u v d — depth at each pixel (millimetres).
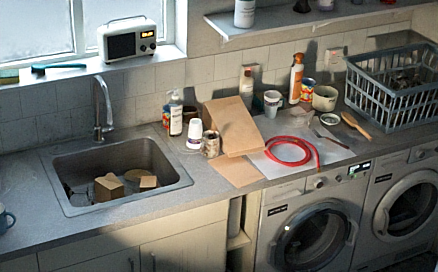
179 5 2795
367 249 3293
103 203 2413
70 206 2389
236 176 2602
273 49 3052
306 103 3153
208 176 2596
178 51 2866
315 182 2798
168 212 2426
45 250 2295
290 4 2940
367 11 2911
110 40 2649
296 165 2676
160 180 2805
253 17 2673
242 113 2845
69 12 2655
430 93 3149
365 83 3179
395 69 3235
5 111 2572
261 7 2890
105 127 2749
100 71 2664
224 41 2864
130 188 2779
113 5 2735
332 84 3339
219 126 2771
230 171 2630
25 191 2456
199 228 2611
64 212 2356
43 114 2659
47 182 2511
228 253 3140
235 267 3096
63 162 2688
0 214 2193
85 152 2715
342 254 3210
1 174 2541
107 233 2391
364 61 3382
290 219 2848
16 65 2640
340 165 2760
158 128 2889
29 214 2343
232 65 2987
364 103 3119
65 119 2720
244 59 3002
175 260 2643
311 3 2964
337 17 2831
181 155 2715
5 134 2625
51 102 2647
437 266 1336
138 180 2805
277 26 2710
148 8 2820
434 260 3556
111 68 2692
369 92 3217
